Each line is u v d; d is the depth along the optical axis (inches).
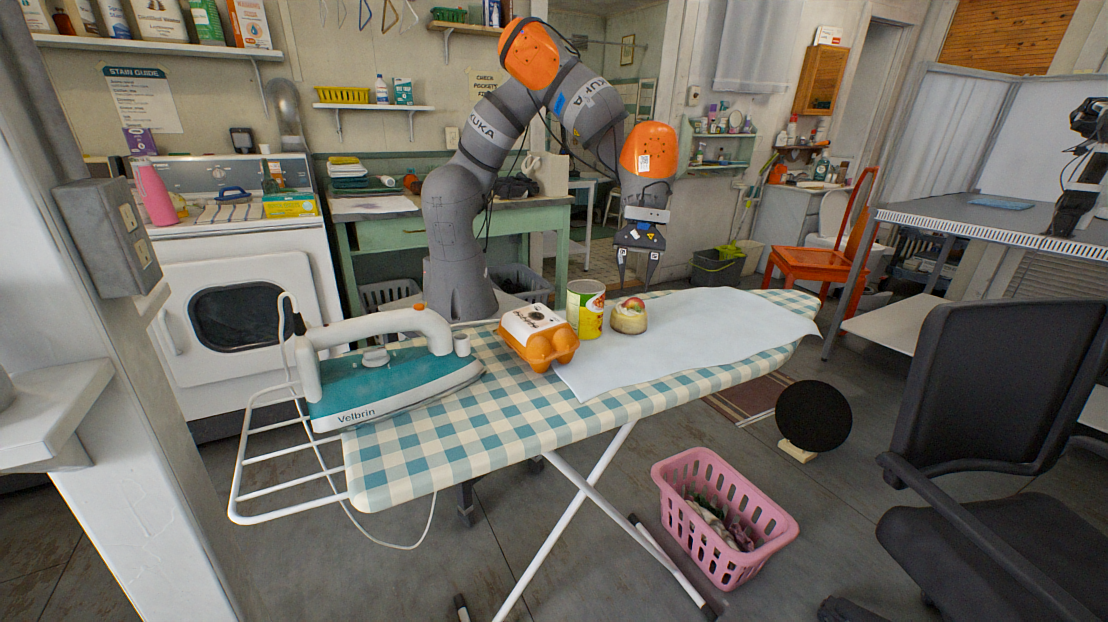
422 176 95.42
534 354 27.55
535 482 64.69
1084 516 61.06
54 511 58.41
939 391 36.21
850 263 107.85
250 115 78.30
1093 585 31.93
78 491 18.79
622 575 51.88
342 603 48.28
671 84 116.96
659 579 51.52
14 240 14.88
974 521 29.75
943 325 33.08
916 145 85.53
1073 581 32.16
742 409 81.64
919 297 111.83
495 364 29.95
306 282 65.42
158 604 22.56
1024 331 35.90
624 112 38.38
